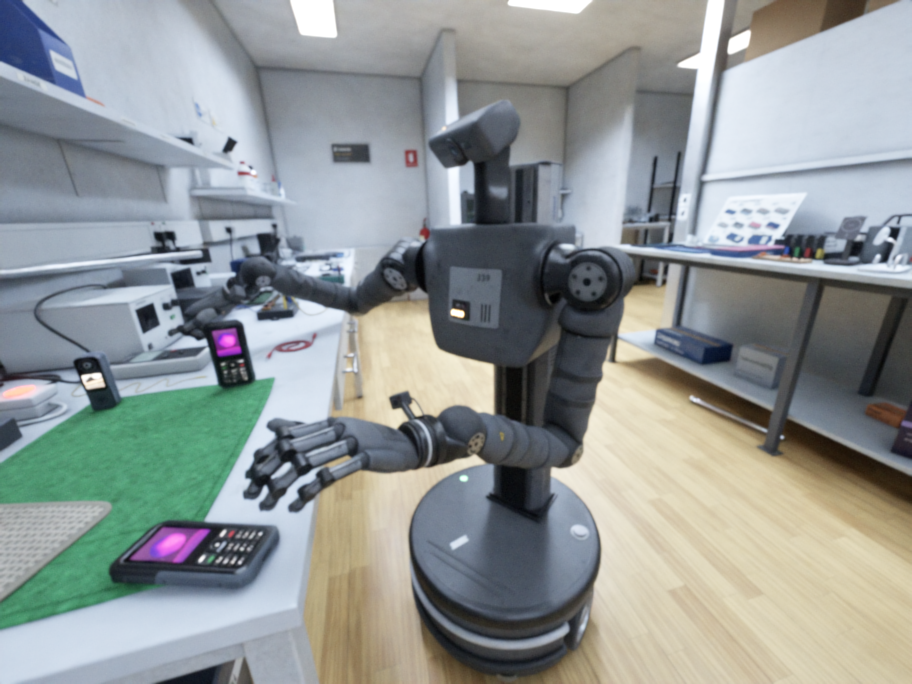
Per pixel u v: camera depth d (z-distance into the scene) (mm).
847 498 1432
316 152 4202
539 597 833
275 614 306
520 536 991
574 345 638
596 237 4505
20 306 801
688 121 5313
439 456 440
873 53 1688
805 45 1929
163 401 663
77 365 605
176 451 516
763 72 2133
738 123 2300
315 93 4033
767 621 1018
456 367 2764
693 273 2735
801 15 1983
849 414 1632
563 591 844
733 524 1329
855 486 1492
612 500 1455
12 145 963
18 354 800
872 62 1695
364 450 364
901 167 1642
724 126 2387
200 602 315
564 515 1055
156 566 326
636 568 1177
